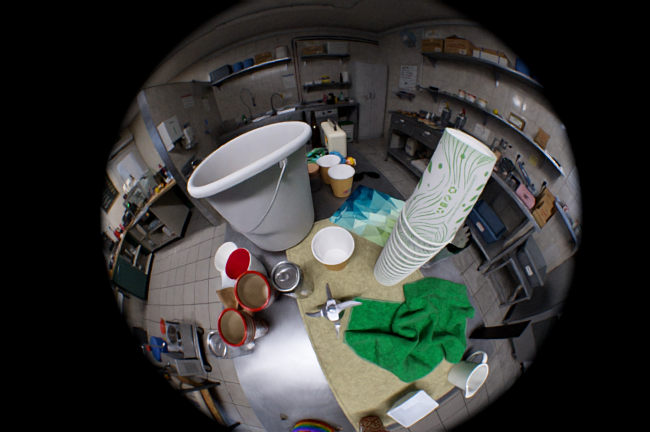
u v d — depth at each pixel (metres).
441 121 1.288
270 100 1.971
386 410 0.101
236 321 0.202
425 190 0.121
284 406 0.107
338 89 2.247
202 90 0.911
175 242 1.363
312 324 0.264
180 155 0.812
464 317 0.206
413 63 1.227
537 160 0.390
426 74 1.193
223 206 0.195
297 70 1.671
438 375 0.142
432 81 1.196
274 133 0.334
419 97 1.600
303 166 0.272
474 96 0.725
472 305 0.243
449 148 0.082
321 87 2.116
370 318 0.267
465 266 1.120
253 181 0.185
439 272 0.324
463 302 0.244
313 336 0.246
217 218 1.523
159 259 1.104
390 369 0.157
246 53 0.969
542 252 0.440
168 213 1.134
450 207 0.103
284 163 0.185
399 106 2.121
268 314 0.274
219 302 0.952
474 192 0.084
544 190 0.324
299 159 0.246
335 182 0.451
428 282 0.291
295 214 0.307
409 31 0.738
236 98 1.610
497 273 0.969
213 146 1.547
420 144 2.116
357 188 0.540
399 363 0.152
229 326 0.179
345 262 0.298
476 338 0.160
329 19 0.736
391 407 0.097
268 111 2.120
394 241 0.196
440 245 0.136
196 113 0.957
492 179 0.904
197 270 1.134
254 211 0.226
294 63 1.514
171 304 0.738
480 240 1.038
